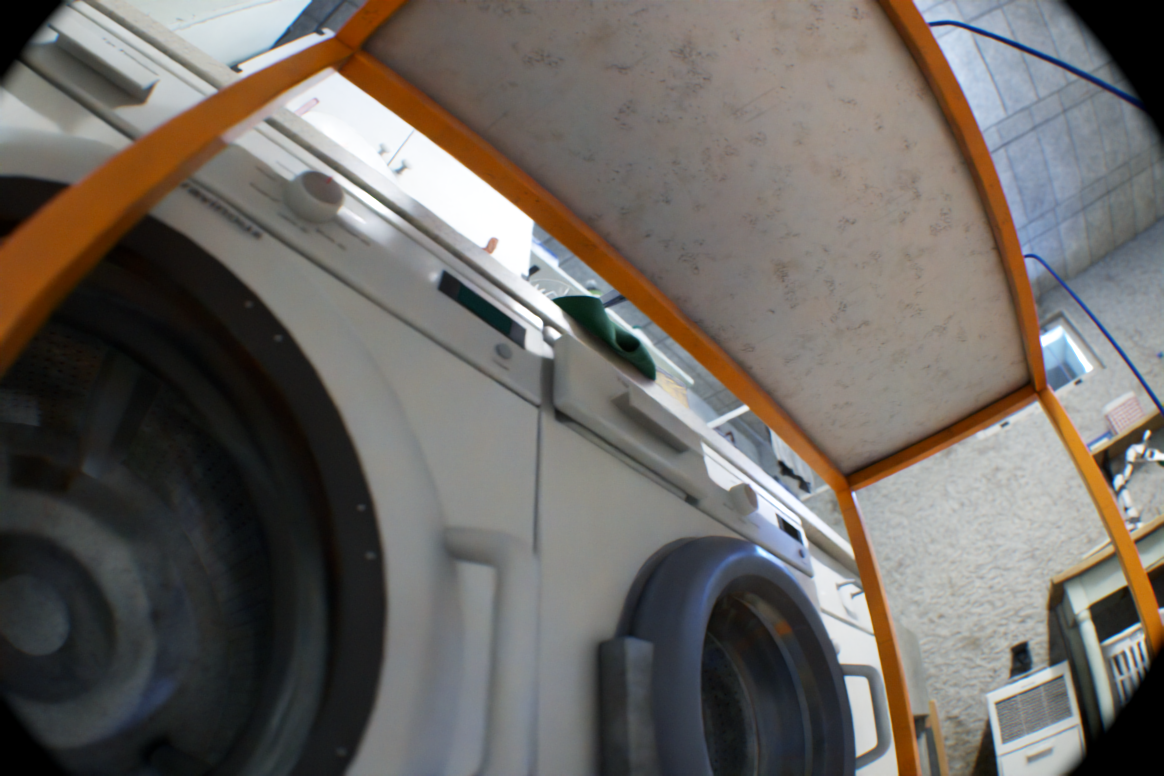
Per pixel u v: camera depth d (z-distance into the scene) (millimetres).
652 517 537
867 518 2392
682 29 381
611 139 465
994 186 439
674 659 369
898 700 594
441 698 221
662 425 537
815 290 590
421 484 285
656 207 519
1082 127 1469
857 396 725
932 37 333
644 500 542
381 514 262
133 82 259
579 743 315
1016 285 533
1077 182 1682
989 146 1654
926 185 476
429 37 386
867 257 552
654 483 575
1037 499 1804
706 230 537
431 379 406
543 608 366
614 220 531
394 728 196
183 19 550
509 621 225
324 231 388
